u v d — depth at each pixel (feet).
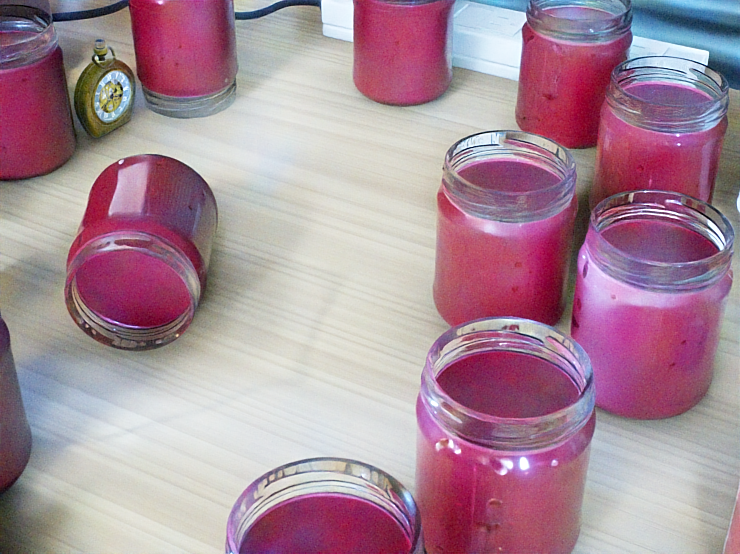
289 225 2.242
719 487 1.691
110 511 1.649
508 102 2.655
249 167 2.417
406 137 2.522
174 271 1.895
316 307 2.033
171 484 1.692
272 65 2.804
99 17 3.028
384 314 2.018
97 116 2.471
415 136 2.526
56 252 2.166
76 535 1.613
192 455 1.740
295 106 2.635
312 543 1.289
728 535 1.492
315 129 2.549
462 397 1.484
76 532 1.618
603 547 1.600
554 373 1.523
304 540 1.292
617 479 1.703
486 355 1.551
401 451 1.748
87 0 3.117
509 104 2.647
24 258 2.150
